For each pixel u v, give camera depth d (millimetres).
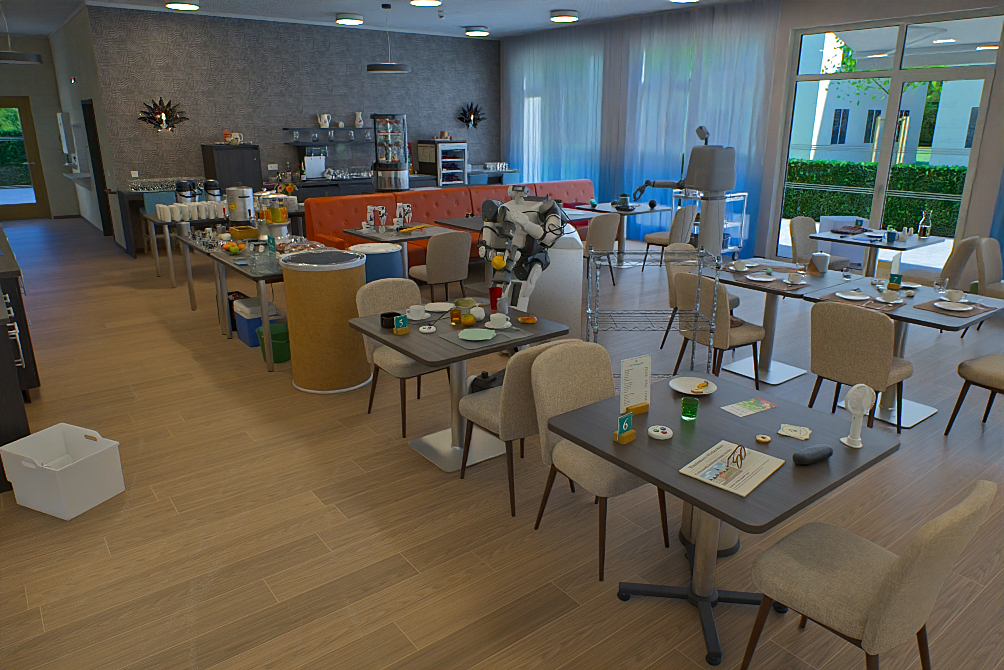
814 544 2273
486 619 2604
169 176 9887
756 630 2248
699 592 2635
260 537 3116
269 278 4941
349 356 4754
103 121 9413
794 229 7037
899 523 3226
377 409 4498
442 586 2789
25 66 12367
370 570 2888
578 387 3085
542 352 3012
